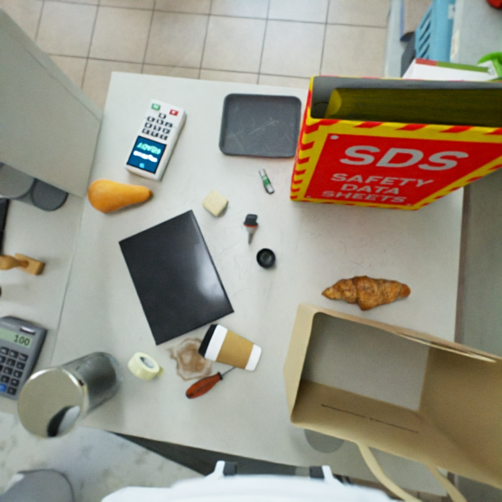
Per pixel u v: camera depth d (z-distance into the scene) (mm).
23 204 664
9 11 1625
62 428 462
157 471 690
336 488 82
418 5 1288
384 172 435
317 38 1496
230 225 629
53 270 641
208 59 1520
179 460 702
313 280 605
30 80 486
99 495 692
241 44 1518
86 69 1556
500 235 1087
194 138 658
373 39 1477
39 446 713
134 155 633
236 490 80
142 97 678
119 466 697
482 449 404
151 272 616
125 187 609
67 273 638
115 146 667
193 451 1059
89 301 628
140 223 642
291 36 1506
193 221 624
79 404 465
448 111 319
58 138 559
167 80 679
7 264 575
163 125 639
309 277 606
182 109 640
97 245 642
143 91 680
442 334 577
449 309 581
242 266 617
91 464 701
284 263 612
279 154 632
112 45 1563
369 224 611
